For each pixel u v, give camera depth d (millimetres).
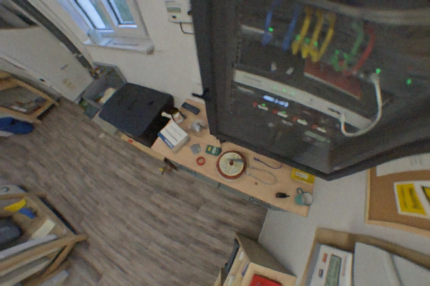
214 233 1448
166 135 934
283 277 575
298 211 797
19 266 935
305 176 891
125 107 1136
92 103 1313
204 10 191
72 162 1786
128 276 1188
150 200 1597
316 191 811
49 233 1176
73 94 1515
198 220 1509
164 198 1612
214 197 1625
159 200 1600
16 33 990
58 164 1762
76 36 979
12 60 1006
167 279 1208
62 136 2002
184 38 690
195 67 852
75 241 1185
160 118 1204
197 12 198
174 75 1000
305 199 811
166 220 1501
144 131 1041
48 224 1211
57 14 839
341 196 577
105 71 1296
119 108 1133
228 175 836
